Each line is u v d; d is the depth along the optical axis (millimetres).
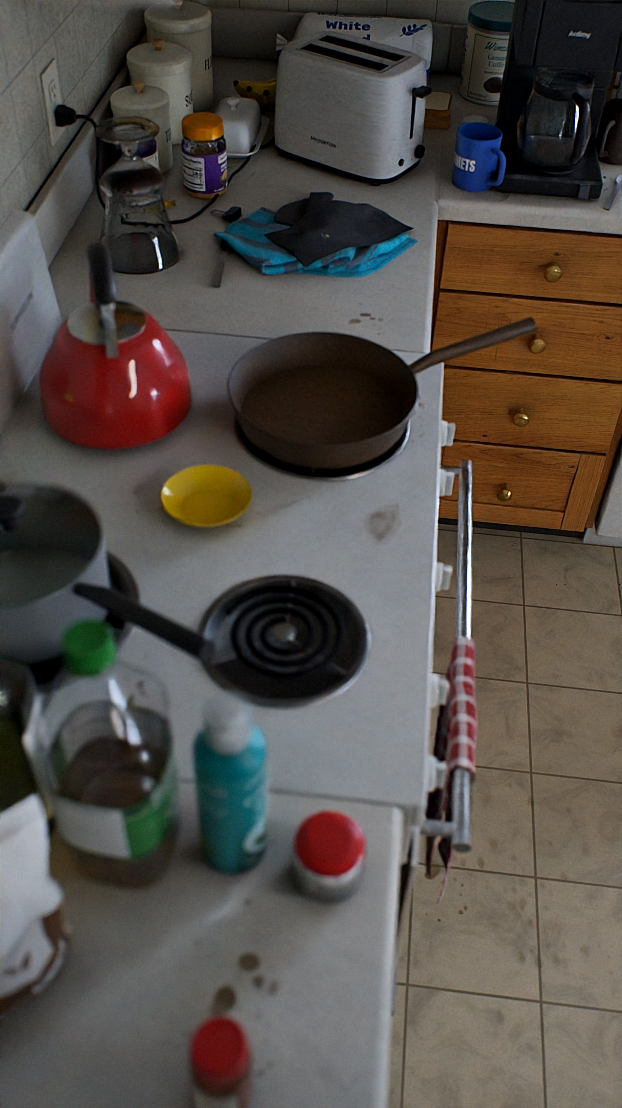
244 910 884
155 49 1886
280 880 905
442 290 2008
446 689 1142
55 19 1610
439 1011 1721
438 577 1262
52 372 1272
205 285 1607
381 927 877
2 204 1475
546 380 2119
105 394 1251
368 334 1523
